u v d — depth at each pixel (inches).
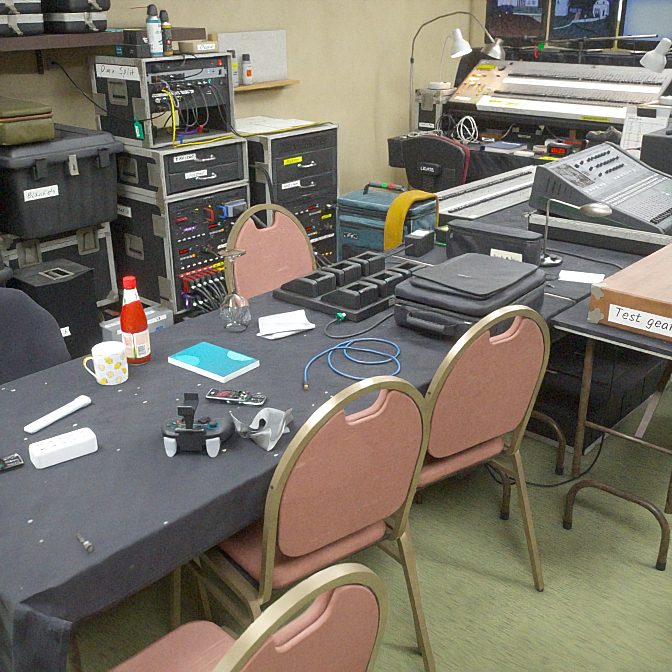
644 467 119.20
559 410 122.91
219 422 68.12
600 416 123.61
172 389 78.46
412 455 70.92
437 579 97.04
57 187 144.54
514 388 83.72
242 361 82.76
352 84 230.20
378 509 72.23
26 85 161.75
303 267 120.23
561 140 203.15
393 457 69.26
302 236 119.78
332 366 82.88
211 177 157.87
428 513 109.29
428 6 245.81
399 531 76.78
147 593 95.32
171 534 58.83
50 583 52.62
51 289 140.94
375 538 76.07
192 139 159.10
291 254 118.51
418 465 72.59
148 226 158.64
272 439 68.69
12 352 84.90
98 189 151.03
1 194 144.61
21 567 54.17
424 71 252.32
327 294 96.14
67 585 53.06
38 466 65.39
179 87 153.29
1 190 144.05
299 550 68.08
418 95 210.62
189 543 60.44
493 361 78.86
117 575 55.92
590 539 103.77
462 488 114.68
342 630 45.86
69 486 63.19
